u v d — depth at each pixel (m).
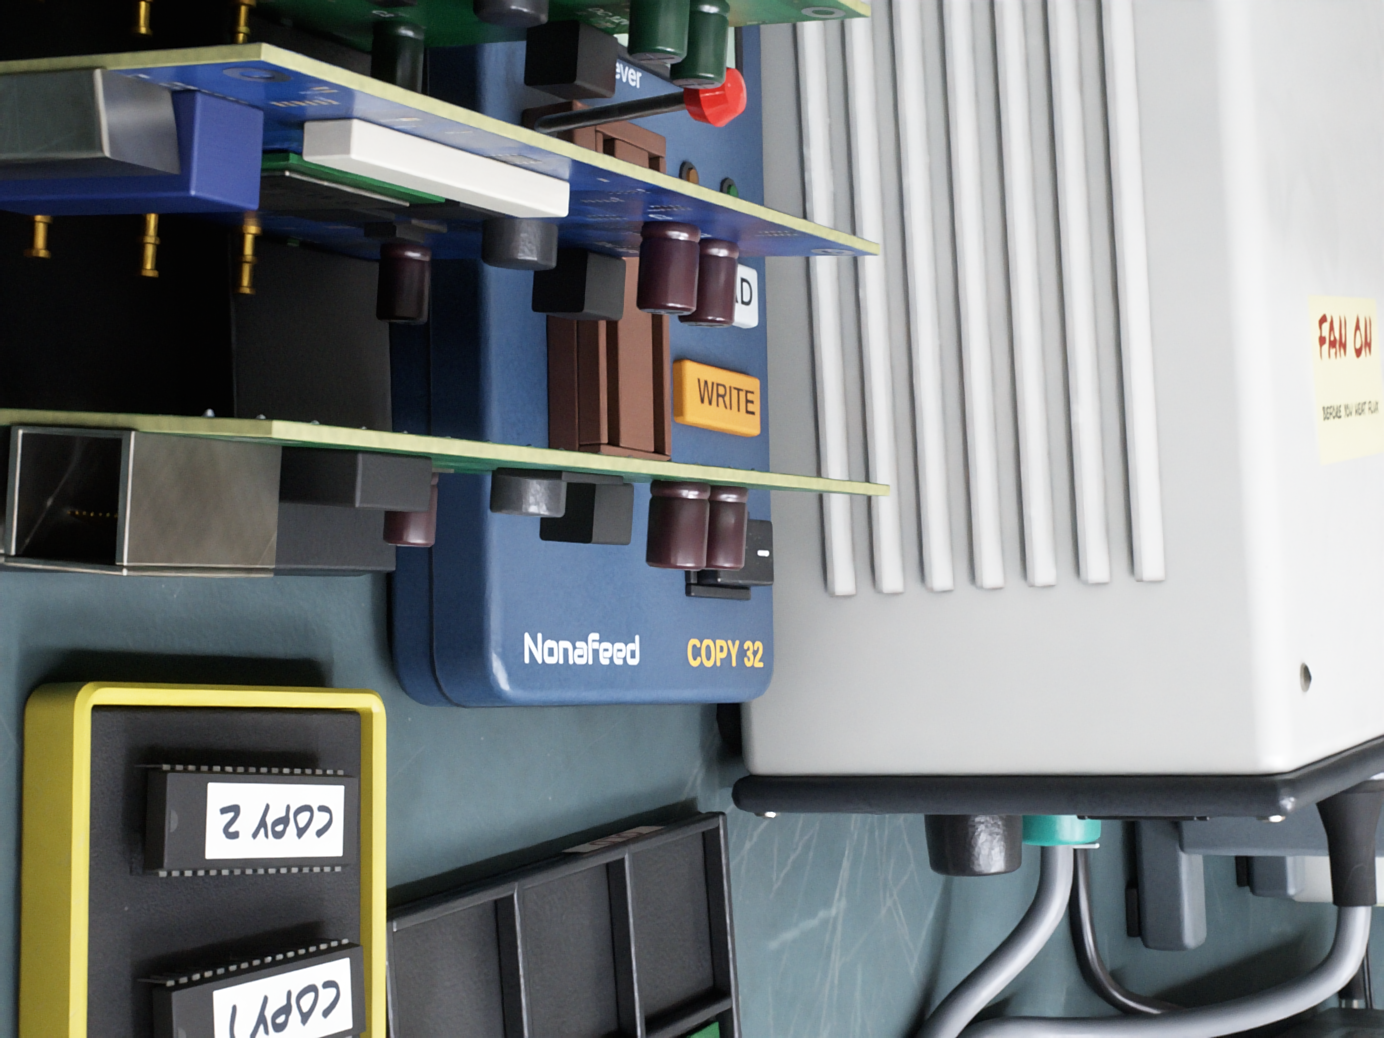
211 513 0.212
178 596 0.333
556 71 0.324
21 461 0.210
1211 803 0.410
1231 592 0.409
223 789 0.313
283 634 0.354
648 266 0.287
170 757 0.316
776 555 0.457
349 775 0.351
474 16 0.325
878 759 0.446
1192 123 0.411
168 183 0.214
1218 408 0.410
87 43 0.315
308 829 0.329
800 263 0.453
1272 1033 0.829
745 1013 0.478
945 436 0.437
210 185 0.214
